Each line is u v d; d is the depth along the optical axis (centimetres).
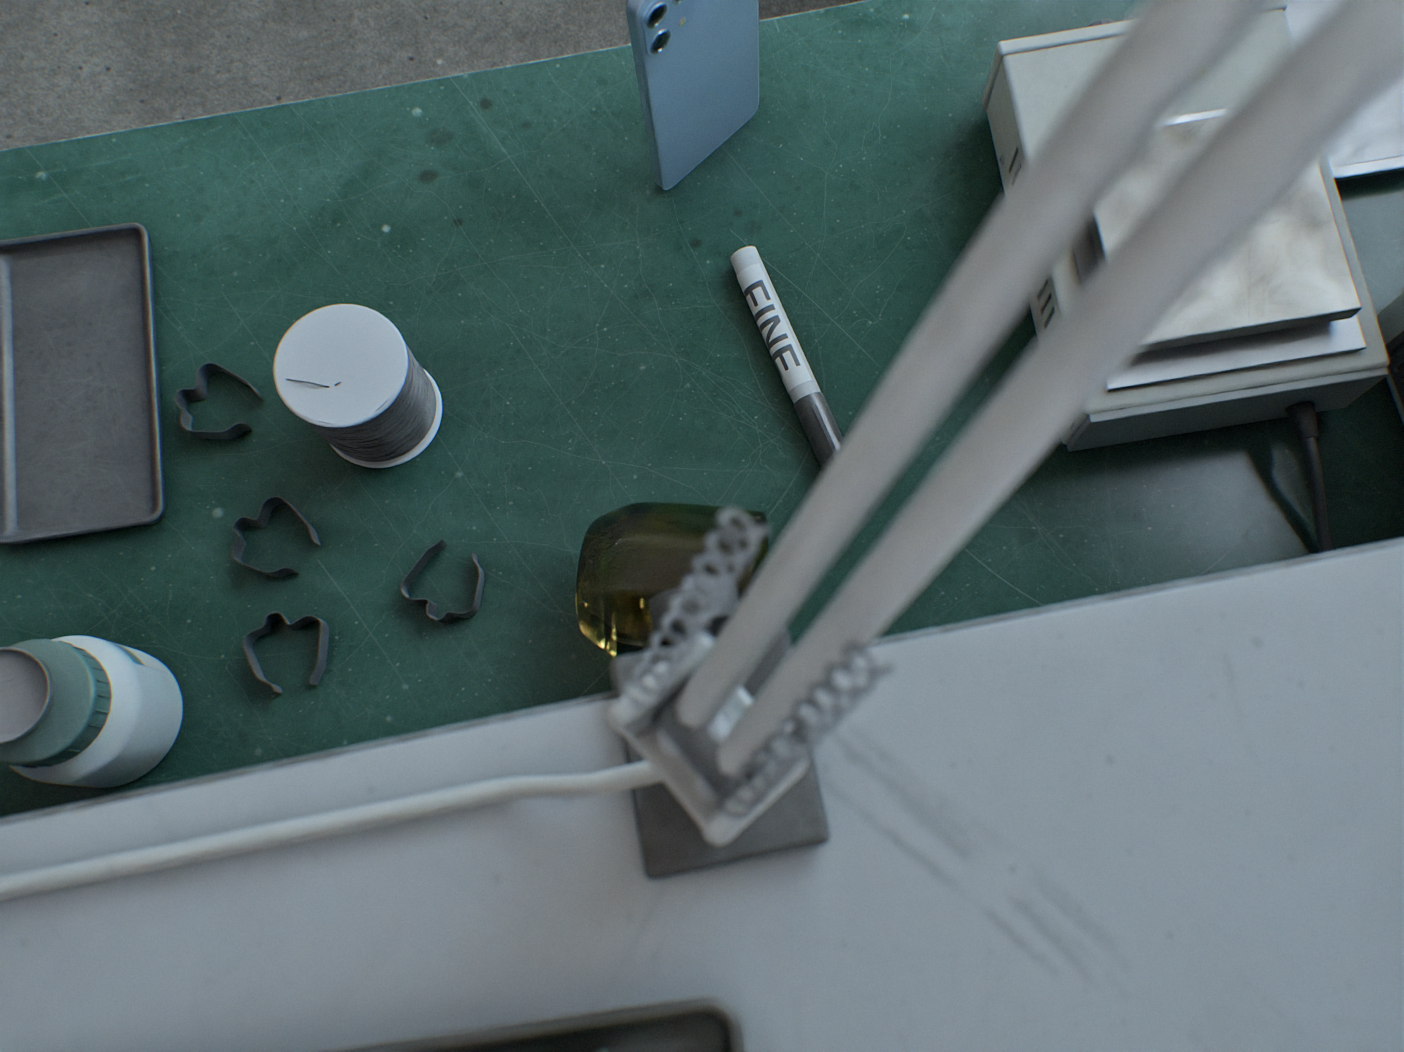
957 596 66.1
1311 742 30.6
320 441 68.7
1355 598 31.5
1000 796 30.4
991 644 31.3
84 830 30.5
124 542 67.4
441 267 71.2
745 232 71.5
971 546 66.8
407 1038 29.2
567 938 29.7
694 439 68.5
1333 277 61.2
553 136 73.1
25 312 70.4
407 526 67.4
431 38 166.6
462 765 30.7
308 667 65.6
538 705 65.0
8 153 73.2
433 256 71.3
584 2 167.7
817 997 29.3
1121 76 11.4
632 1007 28.1
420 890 30.0
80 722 57.4
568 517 67.4
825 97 73.5
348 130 73.4
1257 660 31.1
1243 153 11.0
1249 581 31.6
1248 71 66.7
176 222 72.0
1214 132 11.4
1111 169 12.0
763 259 71.1
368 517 67.6
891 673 31.1
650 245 71.4
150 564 67.1
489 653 65.7
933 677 31.1
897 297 70.4
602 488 67.8
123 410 68.9
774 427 68.6
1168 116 11.6
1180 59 11.2
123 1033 29.4
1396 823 30.1
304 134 73.3
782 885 29.9
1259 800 30.3
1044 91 66.6
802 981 29.4
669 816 29.7
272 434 68.8
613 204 72.0
